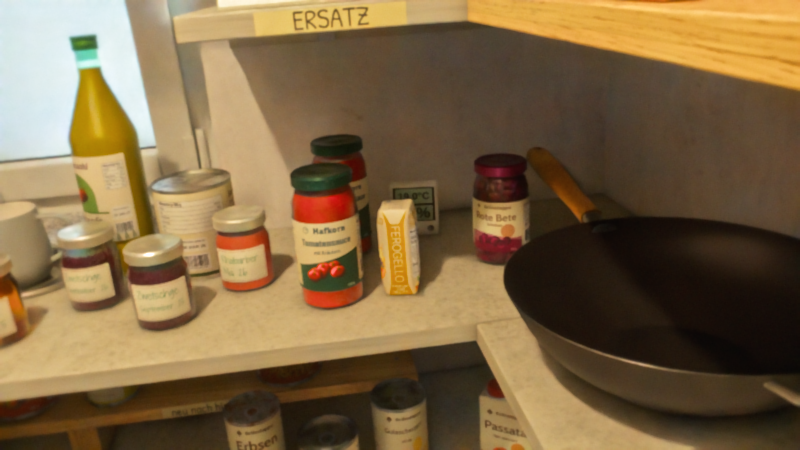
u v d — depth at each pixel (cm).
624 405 54.9
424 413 88.1
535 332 52.7
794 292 61.0
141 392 98.0
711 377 43.0
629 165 96.9
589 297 67.0
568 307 65.2
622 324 66.0
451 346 112.0
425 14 59.0
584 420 53.5
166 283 70.4
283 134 96.7
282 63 93.4
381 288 78.8
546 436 52.0
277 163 97.9
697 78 77.6
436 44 95.5
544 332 50.5
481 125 100.3
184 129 102.9
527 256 65.0
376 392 89.4
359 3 57.9
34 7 93.8
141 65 97.5
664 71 84.6
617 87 97.9
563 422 53.4
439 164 101.4
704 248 68.0
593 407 55.0
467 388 107.3
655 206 90.7
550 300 64.5
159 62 97.7
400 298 76.0
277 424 87.0
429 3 58.7
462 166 102.0
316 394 96.7
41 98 99.8
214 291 81.0
